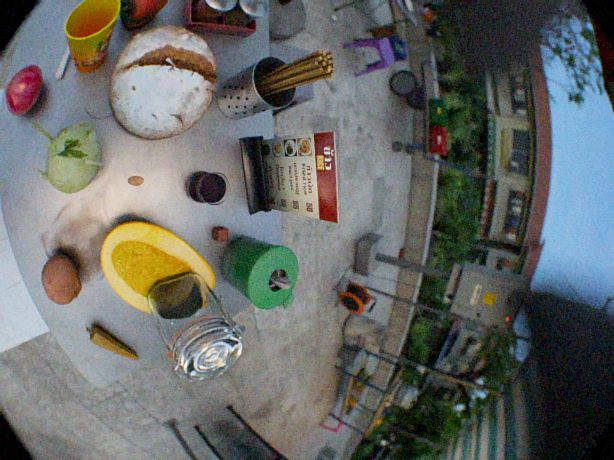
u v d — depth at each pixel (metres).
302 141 0.358
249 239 0.468
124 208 0.280
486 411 1.568
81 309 0.225
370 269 2.086
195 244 0.401
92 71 0.159
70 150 0.140
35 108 0.094
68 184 0.157
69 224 0.203
